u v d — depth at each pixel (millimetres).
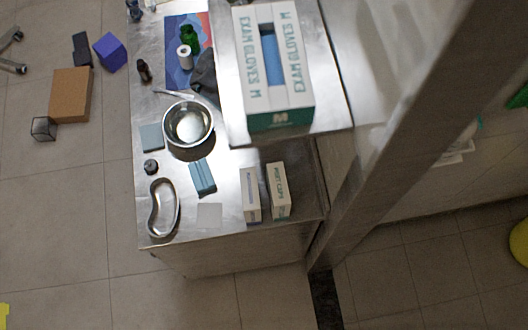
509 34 404
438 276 1964
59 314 1938
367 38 643
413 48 489
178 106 1300
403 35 510
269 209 1228
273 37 819
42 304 1955
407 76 521
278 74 788
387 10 545
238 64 771
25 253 2047
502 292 1924
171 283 1985
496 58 445
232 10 816
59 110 2254
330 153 1055
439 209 1919
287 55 774
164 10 1503
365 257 2008
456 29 385
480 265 1975
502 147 1237
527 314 1880
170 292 1970
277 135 794
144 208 1238
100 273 2007
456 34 392
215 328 1907
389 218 1892
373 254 2012
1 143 2275
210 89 1375
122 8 2595
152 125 1318
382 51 591
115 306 1950
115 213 2115
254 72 763
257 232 1244
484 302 1911
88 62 2376
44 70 2443
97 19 2570
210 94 1369
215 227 1211
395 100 575
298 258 1840
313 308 1930
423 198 1655
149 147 1291
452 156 978
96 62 2450
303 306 1934
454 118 580
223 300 1952
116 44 2309
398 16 514
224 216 1224
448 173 1390
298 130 797
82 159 2227
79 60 2378
